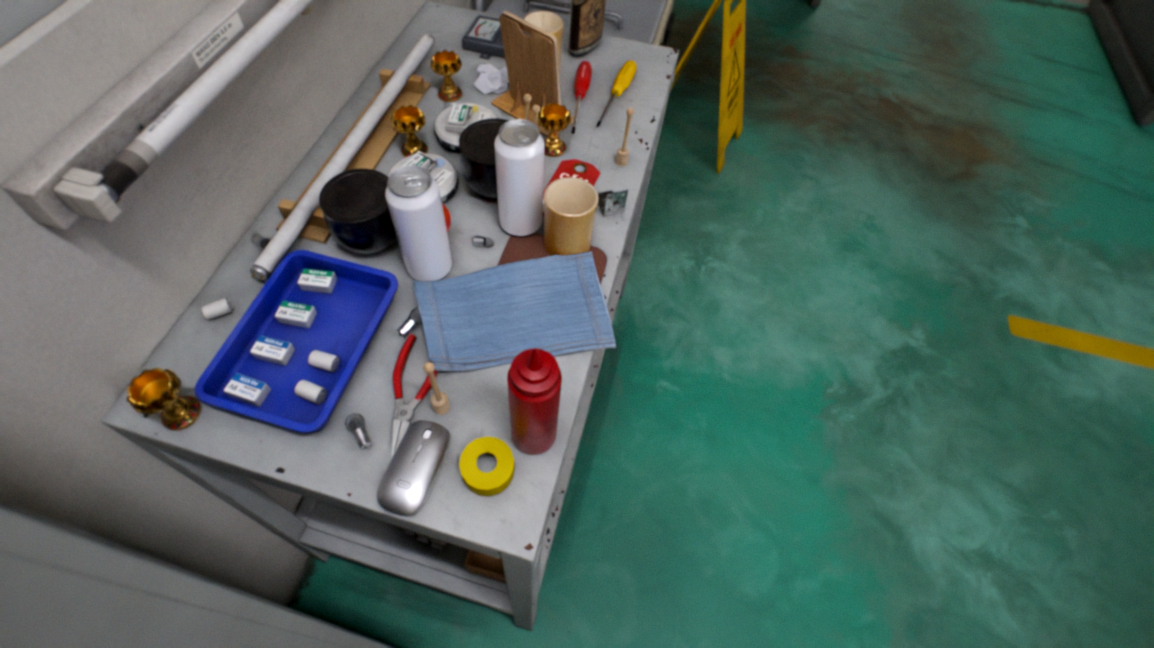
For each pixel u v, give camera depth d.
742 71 2.101
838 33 2.748
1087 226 2.096
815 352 1.763
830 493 1.524
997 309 1.875
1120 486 1.558
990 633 1.351
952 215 2.104
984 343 1.800
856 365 1.742
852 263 1.963
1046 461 1.592
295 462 0.683
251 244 0.863
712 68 2.558
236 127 0.806
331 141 0.993
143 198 0.688
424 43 1.091
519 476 0.682
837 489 1.531
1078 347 1.803
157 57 0.644
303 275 0.807
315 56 0.936
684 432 1.607
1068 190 2.198
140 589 0.265
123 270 0.686
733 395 1.674
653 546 1.437
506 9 1.459
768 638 1.333
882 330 1.815
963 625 1.359
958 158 2.279
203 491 0.934
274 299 0.792
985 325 1.838
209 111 0.752
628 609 1.357
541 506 0.664
